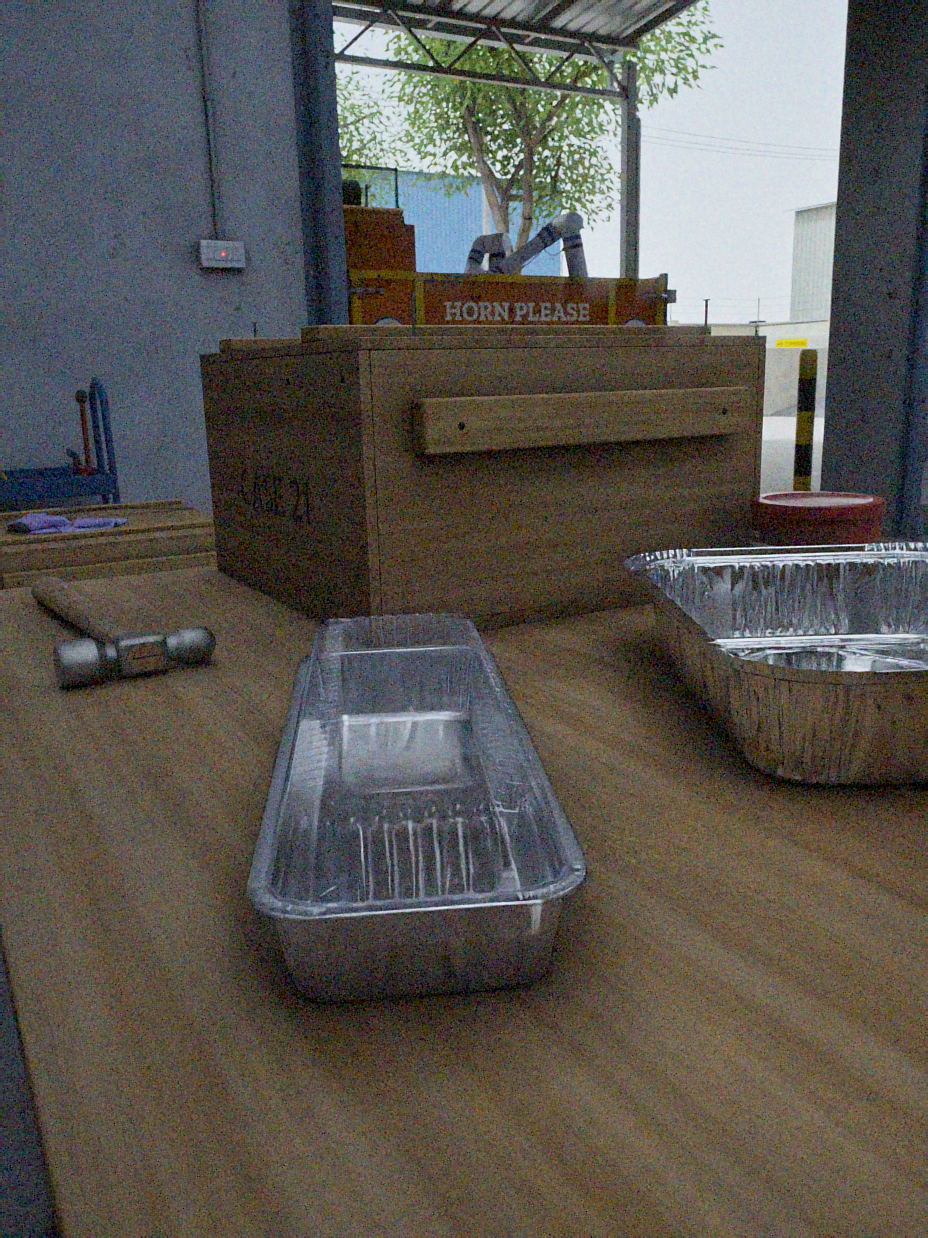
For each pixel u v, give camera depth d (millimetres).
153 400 3503
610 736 568
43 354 3307
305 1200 252
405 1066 300
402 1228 243
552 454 811
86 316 3348
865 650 725
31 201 3206
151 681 697
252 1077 297
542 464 808
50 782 523
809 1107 280
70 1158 268
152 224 3393
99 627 771
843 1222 242
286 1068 301
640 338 833
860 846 431
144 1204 252
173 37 3314
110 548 2171
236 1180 259
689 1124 274
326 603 832
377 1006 330
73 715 629
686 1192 252
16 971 355
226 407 991
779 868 413
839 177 5518
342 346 733
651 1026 316
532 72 9779
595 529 848
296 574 885
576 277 5681
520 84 9718
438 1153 266
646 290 5945
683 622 541
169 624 860
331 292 3623
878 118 5260
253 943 368
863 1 5243
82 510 2562
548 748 553
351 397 732
